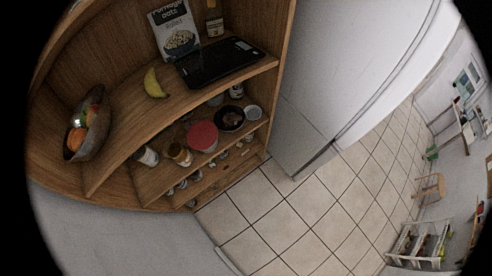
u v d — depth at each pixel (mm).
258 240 987
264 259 921
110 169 221
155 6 227
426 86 1455
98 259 111
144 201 455
